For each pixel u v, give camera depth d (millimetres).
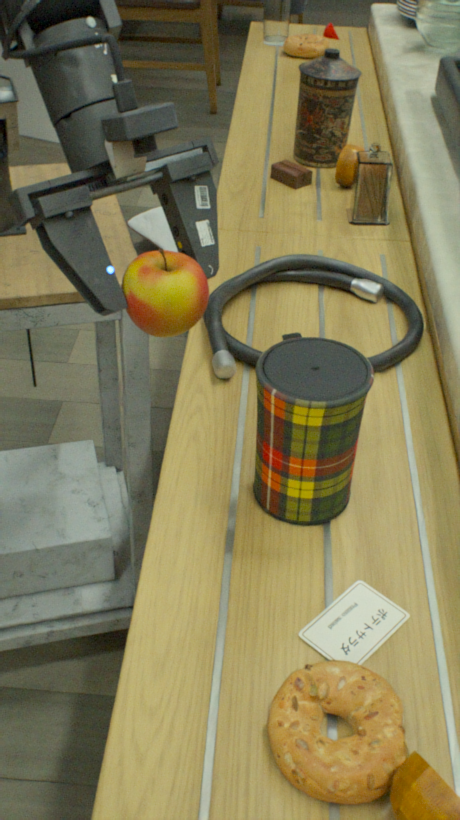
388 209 1130
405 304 914
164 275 578
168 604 604
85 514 1370
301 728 505
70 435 1912
